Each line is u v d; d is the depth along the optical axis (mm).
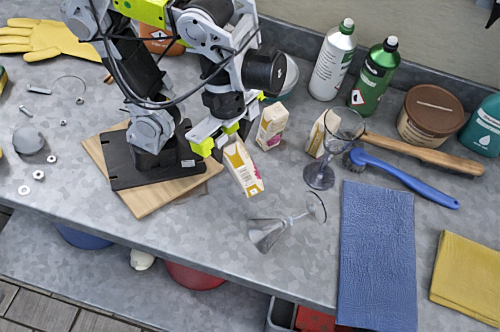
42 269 1450
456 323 936
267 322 1366
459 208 1069
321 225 1002
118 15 765
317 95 1157
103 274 1467
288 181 1044
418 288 962
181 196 991
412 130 1105
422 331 919
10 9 1179
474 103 1191
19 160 982
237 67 690
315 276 945
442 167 1119
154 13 684
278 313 1478
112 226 939
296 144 1095
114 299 1435
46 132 1022
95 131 1040
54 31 1143
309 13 1138
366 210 1029
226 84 748
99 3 702
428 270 984
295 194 1030
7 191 945
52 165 986
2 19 1160
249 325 1451
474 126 1109
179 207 978
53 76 1097
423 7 1050
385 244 995
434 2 1035
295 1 1123
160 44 1144
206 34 663
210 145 772
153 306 1440
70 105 1064
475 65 1124
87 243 1446
